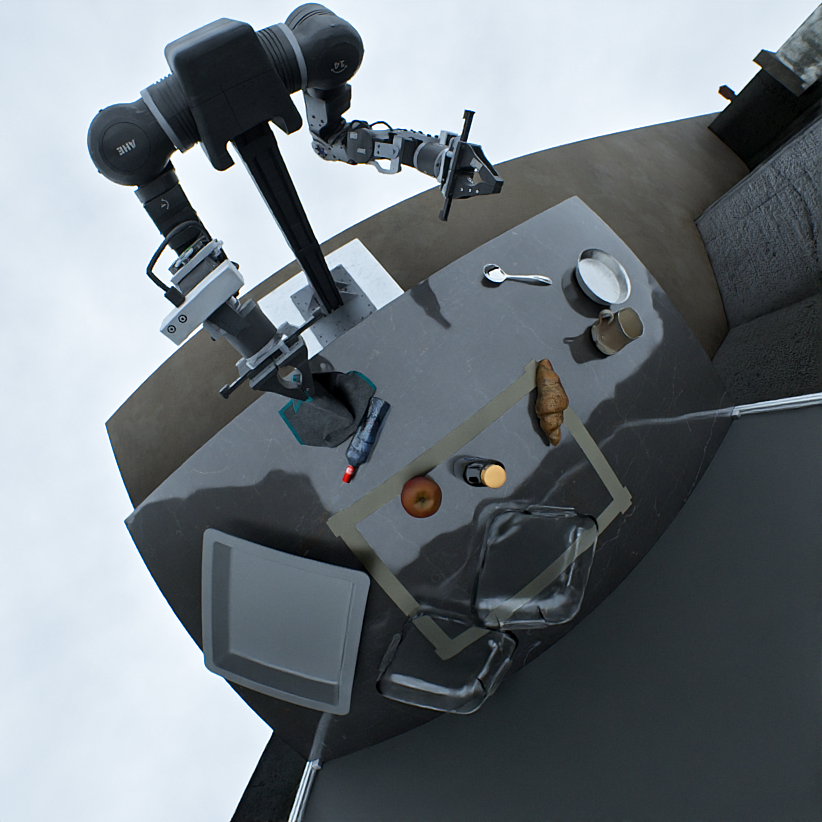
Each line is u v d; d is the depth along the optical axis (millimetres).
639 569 418
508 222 1489
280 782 507
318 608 436
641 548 438
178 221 300
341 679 366
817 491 197
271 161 341
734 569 247
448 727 353
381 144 352
